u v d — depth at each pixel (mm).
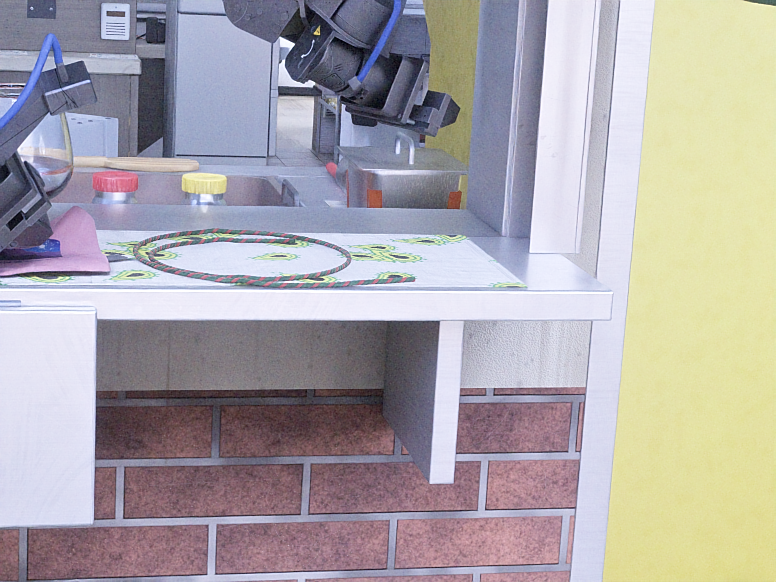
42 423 1491
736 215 2825
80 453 1505
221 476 1819
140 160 2544
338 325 1806
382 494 1863
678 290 2833
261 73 3625
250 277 1539
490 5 1866
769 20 2762
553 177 1725
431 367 1624
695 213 2809
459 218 1906
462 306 1564
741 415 2908
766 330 2883
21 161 1500
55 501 1511
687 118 2769
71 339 1479
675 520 2926
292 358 1804
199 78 3600
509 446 1881
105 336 1757
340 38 1687
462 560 1902
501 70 1823
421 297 1553
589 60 1703
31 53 3567
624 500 2897
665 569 2943
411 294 1551
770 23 2763
